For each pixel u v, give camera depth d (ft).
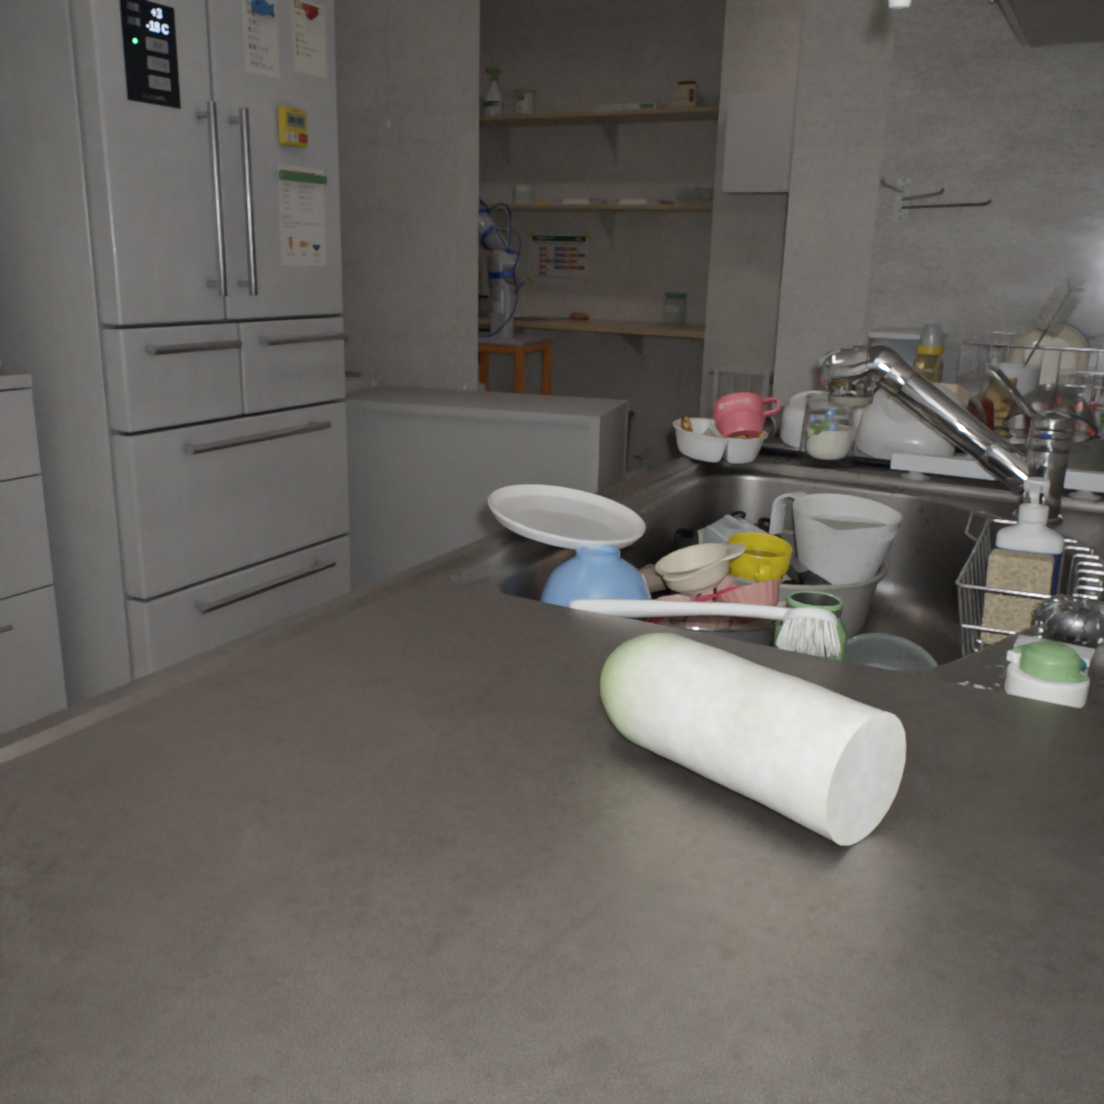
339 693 2.392
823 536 4.488
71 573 7.189
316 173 7.696
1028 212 7.823
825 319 8.717
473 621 2.885
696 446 5.165
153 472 6.794
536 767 2.072
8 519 6.716
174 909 1.597
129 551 6.848
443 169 10.091
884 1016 1.411
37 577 6.968
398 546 9.499
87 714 2.218
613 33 14.419
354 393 9.614
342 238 10.840
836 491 5.073
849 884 1.710
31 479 6.817
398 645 2.694
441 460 9.162
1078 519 4.476
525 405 9.147
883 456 5.307
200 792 1.942
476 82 10.090
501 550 3.585
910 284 8.331
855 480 5.079
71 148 6.245
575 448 8.800
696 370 14.986
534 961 1.502
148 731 2.179
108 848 1.754
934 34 7.843
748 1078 1.298
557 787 1.996
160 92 6.388
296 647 2.661
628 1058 1.325
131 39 6.154
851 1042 1.363
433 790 1.972
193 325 6.916
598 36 14.528
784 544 4.546
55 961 1.474
